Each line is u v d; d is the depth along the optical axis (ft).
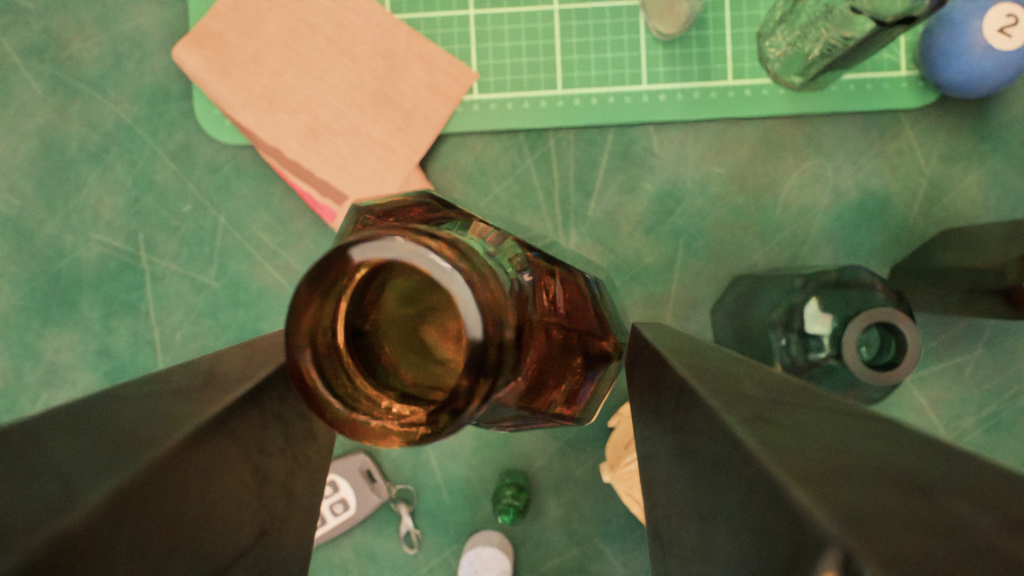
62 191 1.454
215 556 0.226
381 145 1.371
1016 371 1.397
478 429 1.435
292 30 1.373
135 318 1.454
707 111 1.394
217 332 1.449
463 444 1.436
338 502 1.401
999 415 1.399
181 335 1.452
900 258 1.400
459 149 1.425
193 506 0.210
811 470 0.185
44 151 1.454
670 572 0.298
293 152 1.366
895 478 0.180
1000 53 1.200
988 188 1.391
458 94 1.401
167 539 0.194
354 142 1.369
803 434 0.212
